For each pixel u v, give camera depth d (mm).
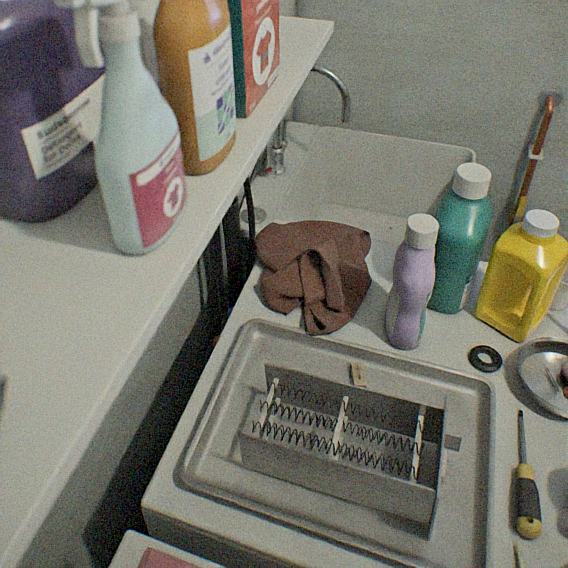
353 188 1989
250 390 1016
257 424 891
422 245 956
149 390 1224
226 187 617
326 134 1911
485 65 1695
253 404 994
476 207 1038
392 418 864
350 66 1841
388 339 1096
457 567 789
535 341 1035
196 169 625
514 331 1066
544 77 1658
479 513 837
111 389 430
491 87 1727
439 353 1067
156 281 510
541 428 945
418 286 971
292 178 1680
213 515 853
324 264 1152
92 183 612
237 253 1396
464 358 1057
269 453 853
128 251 531
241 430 957
